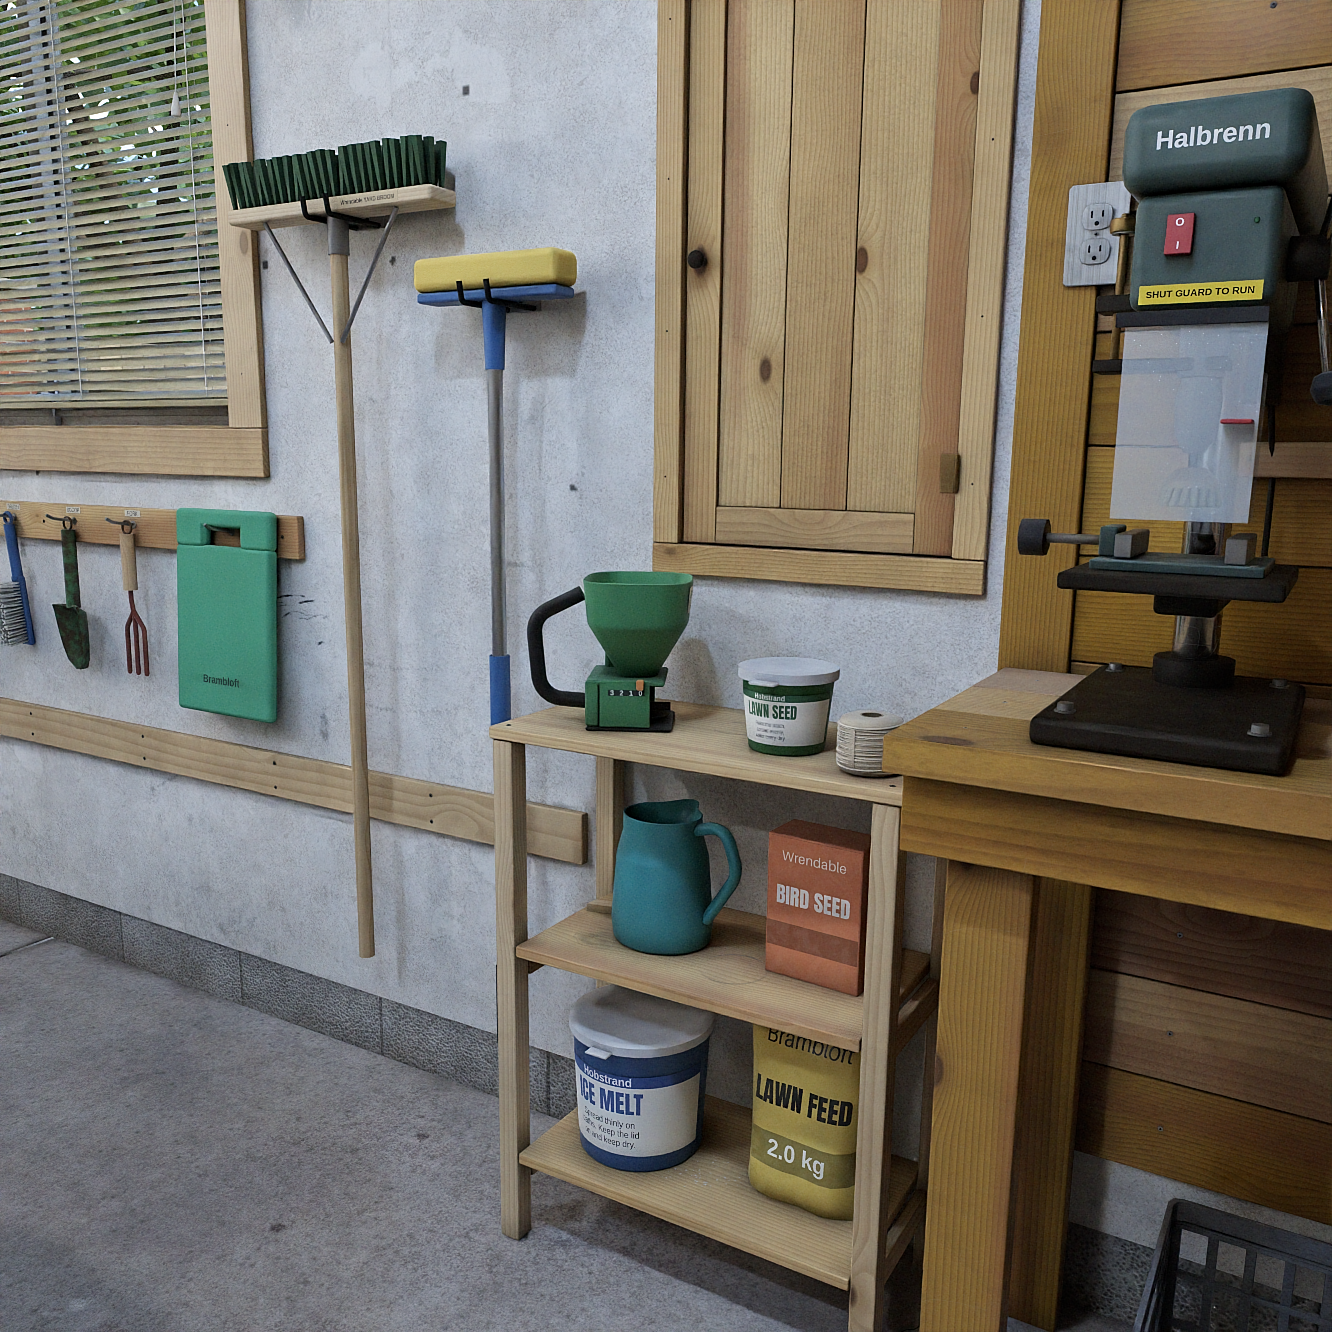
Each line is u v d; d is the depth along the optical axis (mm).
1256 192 992
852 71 1543
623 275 1760
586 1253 1755
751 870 1812
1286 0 1272
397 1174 1940
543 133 1792
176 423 2482
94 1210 1840
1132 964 1521
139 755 2525
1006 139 1442
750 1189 1669
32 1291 1662
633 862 1653
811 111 1579
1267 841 1022
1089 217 1388
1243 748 1024
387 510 2076
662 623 1571
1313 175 1037
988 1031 1224
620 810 1899
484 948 2125
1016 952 1194
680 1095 1693
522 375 1883
